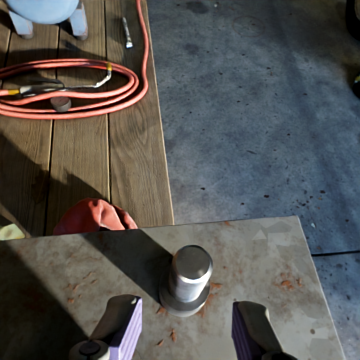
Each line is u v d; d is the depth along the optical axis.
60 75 0.965
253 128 1.452
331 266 1.167
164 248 0.234
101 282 0.220
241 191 1.294
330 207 1.282
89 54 1.015
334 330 0.214
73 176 0.805
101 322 0.121
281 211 1.262
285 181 1.328
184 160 1.350
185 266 0.162
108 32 1.069
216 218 1.232
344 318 1.086
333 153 1.409
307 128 1.468
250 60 1.663
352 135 1.463
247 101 1.527
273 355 0.102
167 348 0.203
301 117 1.498
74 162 0.825
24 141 0.847
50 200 0.771
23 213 0.752
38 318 0.208
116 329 0.115
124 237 0.236
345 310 1.099
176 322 0.211
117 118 0.900
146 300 0.216
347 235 1.229
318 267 1.164
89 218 0.652
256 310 0.130
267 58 1.677
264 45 1.723
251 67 1.639
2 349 0.199
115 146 0.855
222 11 1.842
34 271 0.221
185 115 1.466
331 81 1.620
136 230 0.239
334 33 1.800
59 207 0.764
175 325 0.210
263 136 1.433
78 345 0.105
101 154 0.841
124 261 0.228
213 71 1.610
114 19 1.102
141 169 0.826
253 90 1.563
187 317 0.213
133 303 0.134
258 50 1.702
